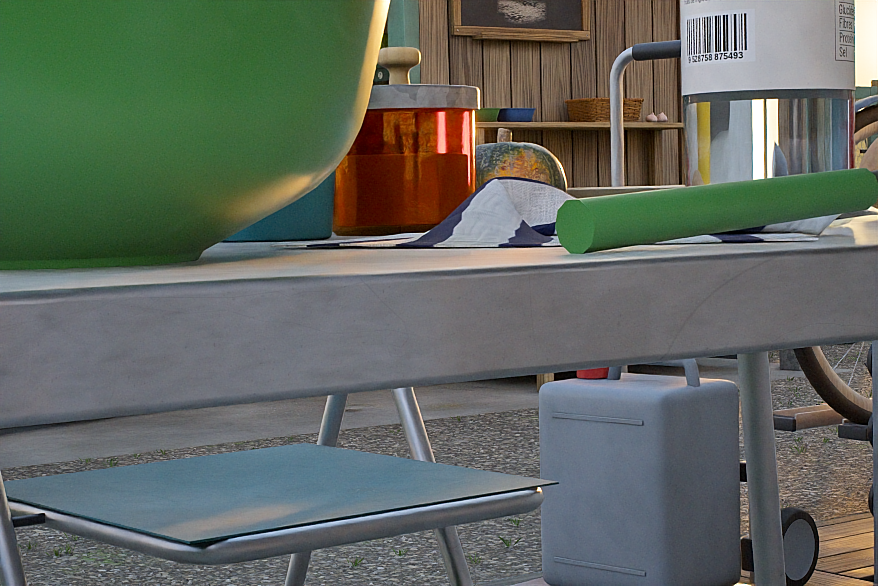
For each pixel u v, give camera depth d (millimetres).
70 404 422
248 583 3422
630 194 613
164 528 1535
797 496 4234
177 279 483
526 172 1094
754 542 1472
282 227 828
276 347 454
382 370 473
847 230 799
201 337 442
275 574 3504
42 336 417
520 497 1673
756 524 1466
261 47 541
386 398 6387
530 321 502
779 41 836
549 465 3228
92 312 424
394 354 475
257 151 555
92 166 528
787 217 662
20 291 417
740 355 1453
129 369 431
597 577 3166
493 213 716
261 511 1705
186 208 562
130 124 524
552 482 1712
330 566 3567
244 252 692
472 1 6953
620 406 3108
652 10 7515
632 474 3097
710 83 852
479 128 6702
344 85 581
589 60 7321
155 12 517
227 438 5439
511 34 7000
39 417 418
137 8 514
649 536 3080
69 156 524
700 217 627
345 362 466
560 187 1111
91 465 4983
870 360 3343
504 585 3361
